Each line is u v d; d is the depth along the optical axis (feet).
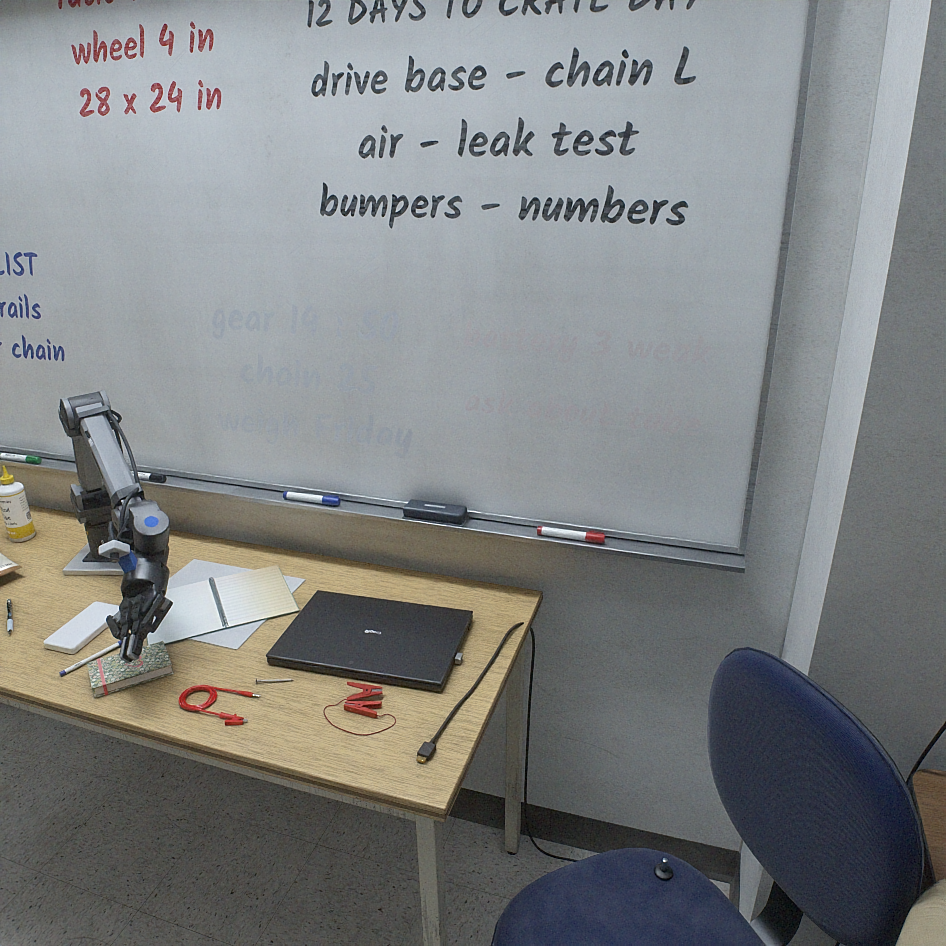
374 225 4.599
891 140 3.157
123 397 5.742
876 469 3.319
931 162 2.815
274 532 5.839
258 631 4.793
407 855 6.043
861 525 3.435
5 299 5.749
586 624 5.275
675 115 3.862
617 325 4.375
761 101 3.715
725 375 4.291
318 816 6.409
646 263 4.193
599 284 4.318
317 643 4.550
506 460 4.931
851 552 3.497
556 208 4.229
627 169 4.036
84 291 5.477
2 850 6.026
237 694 4.237
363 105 4.339
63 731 7.338
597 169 4.083
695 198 3.986
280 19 4.290
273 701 4.183
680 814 5.668
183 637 4.700
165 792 6.641
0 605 5.063
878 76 3.540
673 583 4.946
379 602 4.954
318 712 4.101
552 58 3.937
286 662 4.433
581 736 5.671
